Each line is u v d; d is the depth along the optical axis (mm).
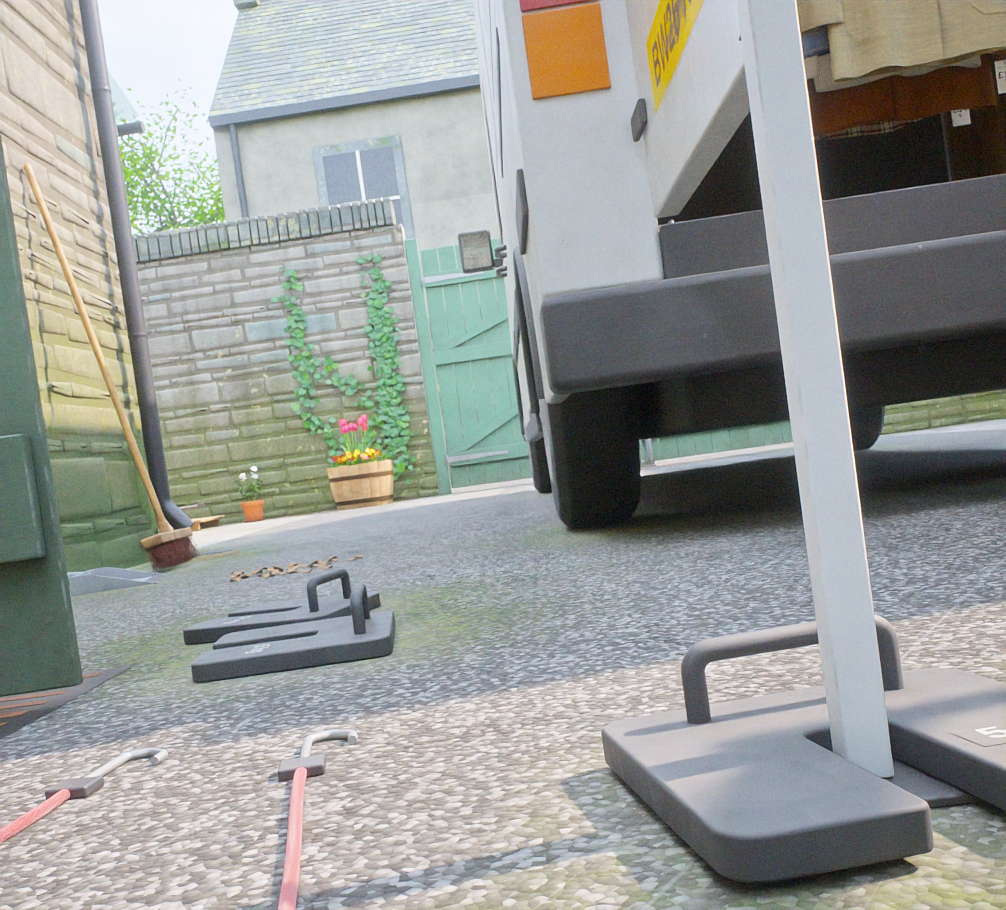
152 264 7944
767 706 642
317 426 7940
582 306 1815
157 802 719
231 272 7924
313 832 612
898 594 1123
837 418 547
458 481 7939
